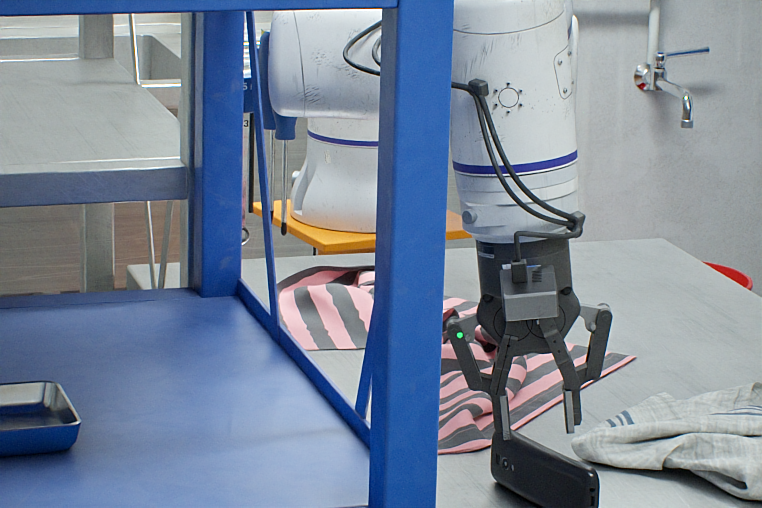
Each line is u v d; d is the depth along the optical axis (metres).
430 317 1.285
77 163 1.825
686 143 4.346
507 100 1.634
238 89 1.758
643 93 4.289
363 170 2.677
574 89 2.640
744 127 4.376
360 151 2.672
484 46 1.628
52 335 1.677
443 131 1.256
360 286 2.338
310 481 1.382
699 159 4.364
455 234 2.706
